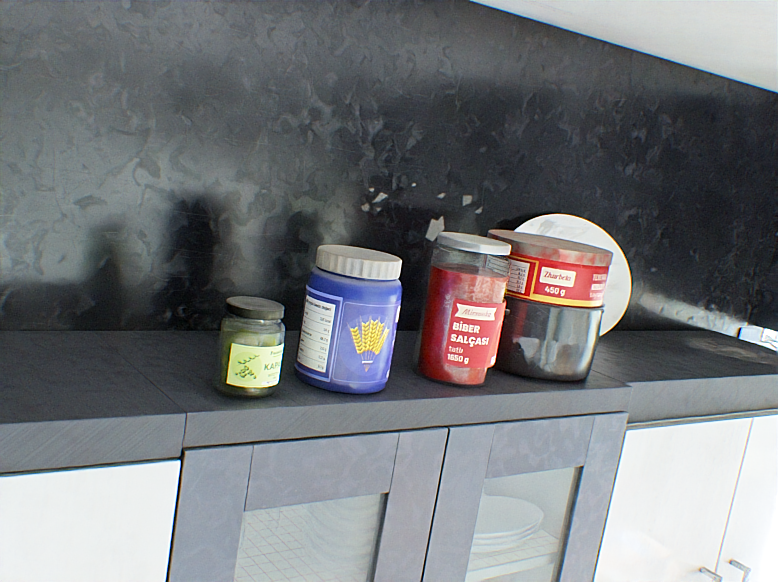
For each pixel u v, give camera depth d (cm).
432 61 138.5
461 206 149.1
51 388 92.3
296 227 131.4
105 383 96.6
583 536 136.2
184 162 118.9
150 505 91.2
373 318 105.4
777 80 174.5
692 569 157.6
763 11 112.2
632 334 179.6
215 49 117.6
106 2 108.2
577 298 127.7
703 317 198.2
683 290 191.4
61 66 106.9
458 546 120.1
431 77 139.1
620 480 138.3
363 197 137.1
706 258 193.5
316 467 102.6
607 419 132.6
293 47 124.1
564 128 158.8
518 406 121.0
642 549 146.6
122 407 90.1
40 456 83.6
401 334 144.8
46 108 107.1
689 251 189.3
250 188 125.5
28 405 86.4
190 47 115.6
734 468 157.7
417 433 110.7
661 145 175.5
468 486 118.4
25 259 109.9
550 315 127.0
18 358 100.3
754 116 191.3
